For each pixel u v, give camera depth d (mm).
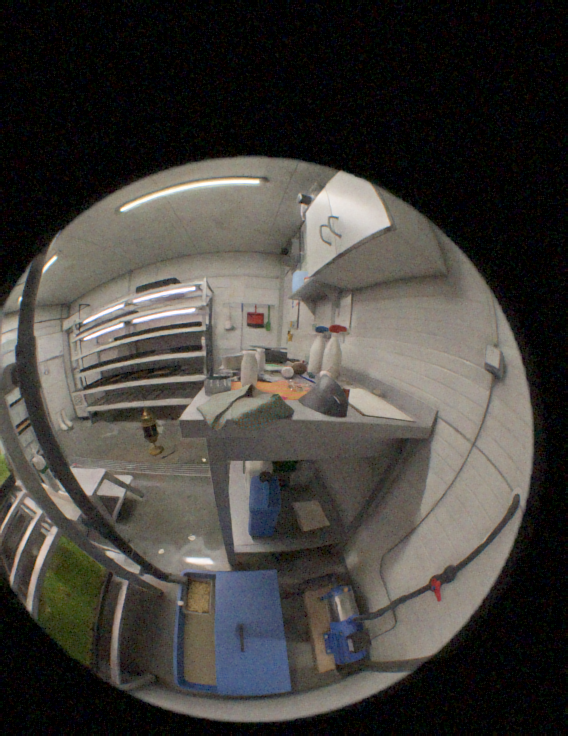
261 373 597
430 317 236
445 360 240
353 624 302
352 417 328
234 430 305
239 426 289
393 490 503
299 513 828
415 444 410
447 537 208
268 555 839
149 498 1123
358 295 562
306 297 997
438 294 154
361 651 180
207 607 503
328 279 536
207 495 1212
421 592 181
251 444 429
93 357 2091
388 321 440
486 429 126
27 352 67
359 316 612
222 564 779
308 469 1173
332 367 629
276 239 1149
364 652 171
